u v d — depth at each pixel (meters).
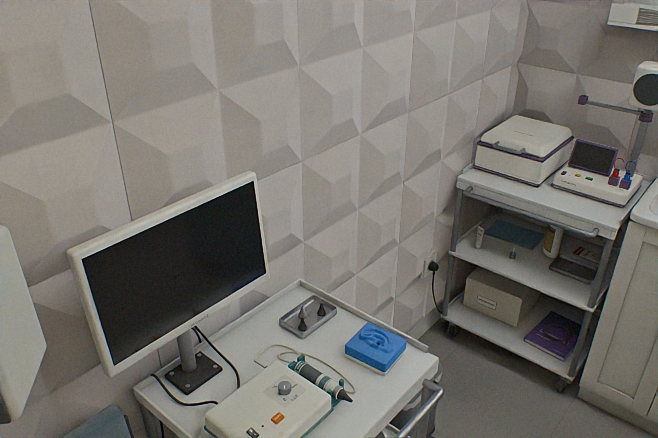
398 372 1.271
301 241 1.608
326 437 1.119
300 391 1.146
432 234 2.234
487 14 2.012
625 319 1.940
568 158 2.224
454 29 1.867
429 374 1.296
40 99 0.897
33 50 0.864
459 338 2.540
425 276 2.241
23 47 0.853
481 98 2.200
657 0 1.906
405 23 1.625
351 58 1.506
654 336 1.895
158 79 1.058
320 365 1.289
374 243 1.885
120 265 0.972
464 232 2.506
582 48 2.163
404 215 2.025
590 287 2.087
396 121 1.785
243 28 1.174
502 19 2.087
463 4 1.853
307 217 1.591
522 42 2.292
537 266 2.204
